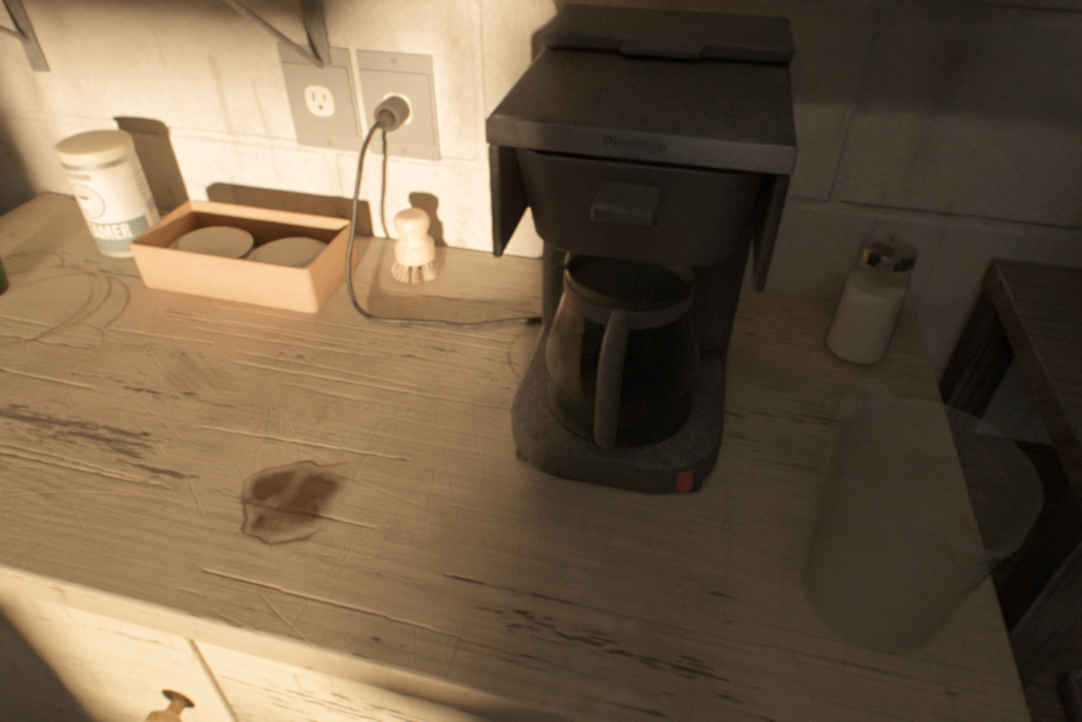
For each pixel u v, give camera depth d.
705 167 0.572
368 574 0.551
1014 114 0.691
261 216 0.899
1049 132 0.693
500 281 0.878
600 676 0.489
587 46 0.547
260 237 0.921
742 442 0.665
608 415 0.522
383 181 0.912
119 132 0.878
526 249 0.921
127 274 0.884
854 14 0.672
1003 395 0.879
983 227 0.765
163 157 0.973
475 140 0.846
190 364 0.748
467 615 0.524
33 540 0.573
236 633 0.516
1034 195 0.731
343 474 0.630
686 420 0.626
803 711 0.471
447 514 0.597
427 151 0.865
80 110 0.958
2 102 0.982
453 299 0.847
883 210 0.782
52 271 0.889
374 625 0.517
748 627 0.518
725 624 0.520
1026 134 0.699
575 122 0.438
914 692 0.482
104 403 0.700
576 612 0.527
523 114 0.446
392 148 0.875
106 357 0.756
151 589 0.539
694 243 0.478
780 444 0.663
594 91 0.481
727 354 0.768
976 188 0.741
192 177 0.982
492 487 0.620
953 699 0.478
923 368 0.752
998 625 0.521
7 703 0.801
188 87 0.897
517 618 0.523
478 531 0.583
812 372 0.746
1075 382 0.613
